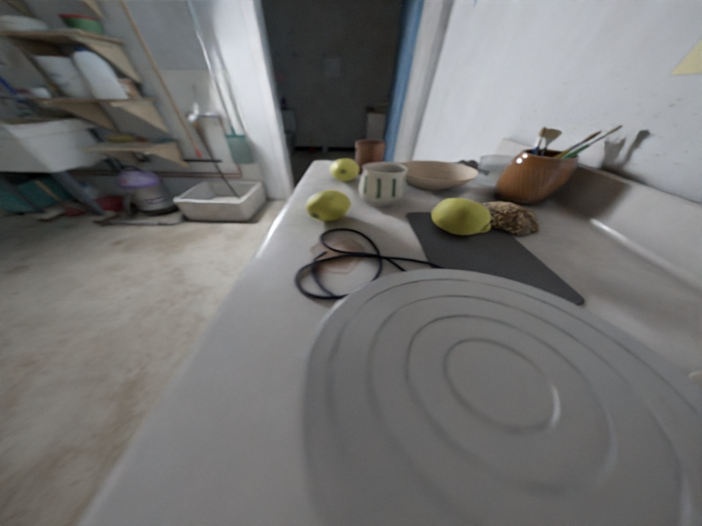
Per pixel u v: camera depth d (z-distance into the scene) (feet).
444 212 1.198
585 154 1.584
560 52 1.834
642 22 1.305
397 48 6.536
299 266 1.082
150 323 3.697
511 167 1.565
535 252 1.188
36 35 4.123
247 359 0.709
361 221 1.455
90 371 3.066
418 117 5.608
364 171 1.491
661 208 1.125
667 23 1.197
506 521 0.257
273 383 0.651
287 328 0.801
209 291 4.288
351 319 0.482
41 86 5.477
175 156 6.421
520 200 1.614
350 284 0.984
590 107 1.569
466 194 1.845
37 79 5.366
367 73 10.943
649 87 1.255
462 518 0.260
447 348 0.429
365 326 0.468
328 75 11.076
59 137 5.278
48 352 3.282
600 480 0.285
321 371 0.393
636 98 1.311
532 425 0.331
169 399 0.617
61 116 5.658
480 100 3.005
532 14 2.166
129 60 4.991
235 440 0.545
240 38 4.623
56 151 5.248
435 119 4.720
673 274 1.049
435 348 0.429
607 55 1.480
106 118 5.913
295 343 0.754
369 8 9.266
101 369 3.089
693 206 1.020
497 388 0.372
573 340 0.445
